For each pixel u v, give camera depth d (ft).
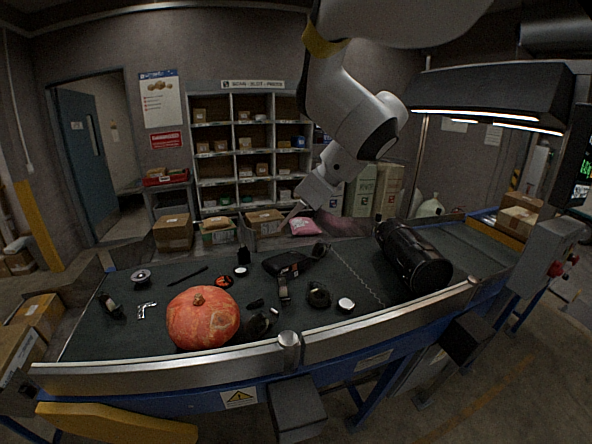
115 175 11.980
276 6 5.753
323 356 1.390
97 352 1.447
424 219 3.307
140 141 7.057
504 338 3.842
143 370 1.074
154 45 5.664
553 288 4.947
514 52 4.289
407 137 9.390
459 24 0.295
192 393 1.258
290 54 6.792
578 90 0.817
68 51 4.876
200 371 1.170
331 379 1.582
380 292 2.067
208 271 2.459
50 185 6.319
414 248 1.916
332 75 0.907
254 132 7.854
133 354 1.473
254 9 5.773
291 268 2.311
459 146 7.664
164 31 5.519
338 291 2.116
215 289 1.725
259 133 7.913
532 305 3.380
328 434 2.843
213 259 2.680
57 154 6.332
